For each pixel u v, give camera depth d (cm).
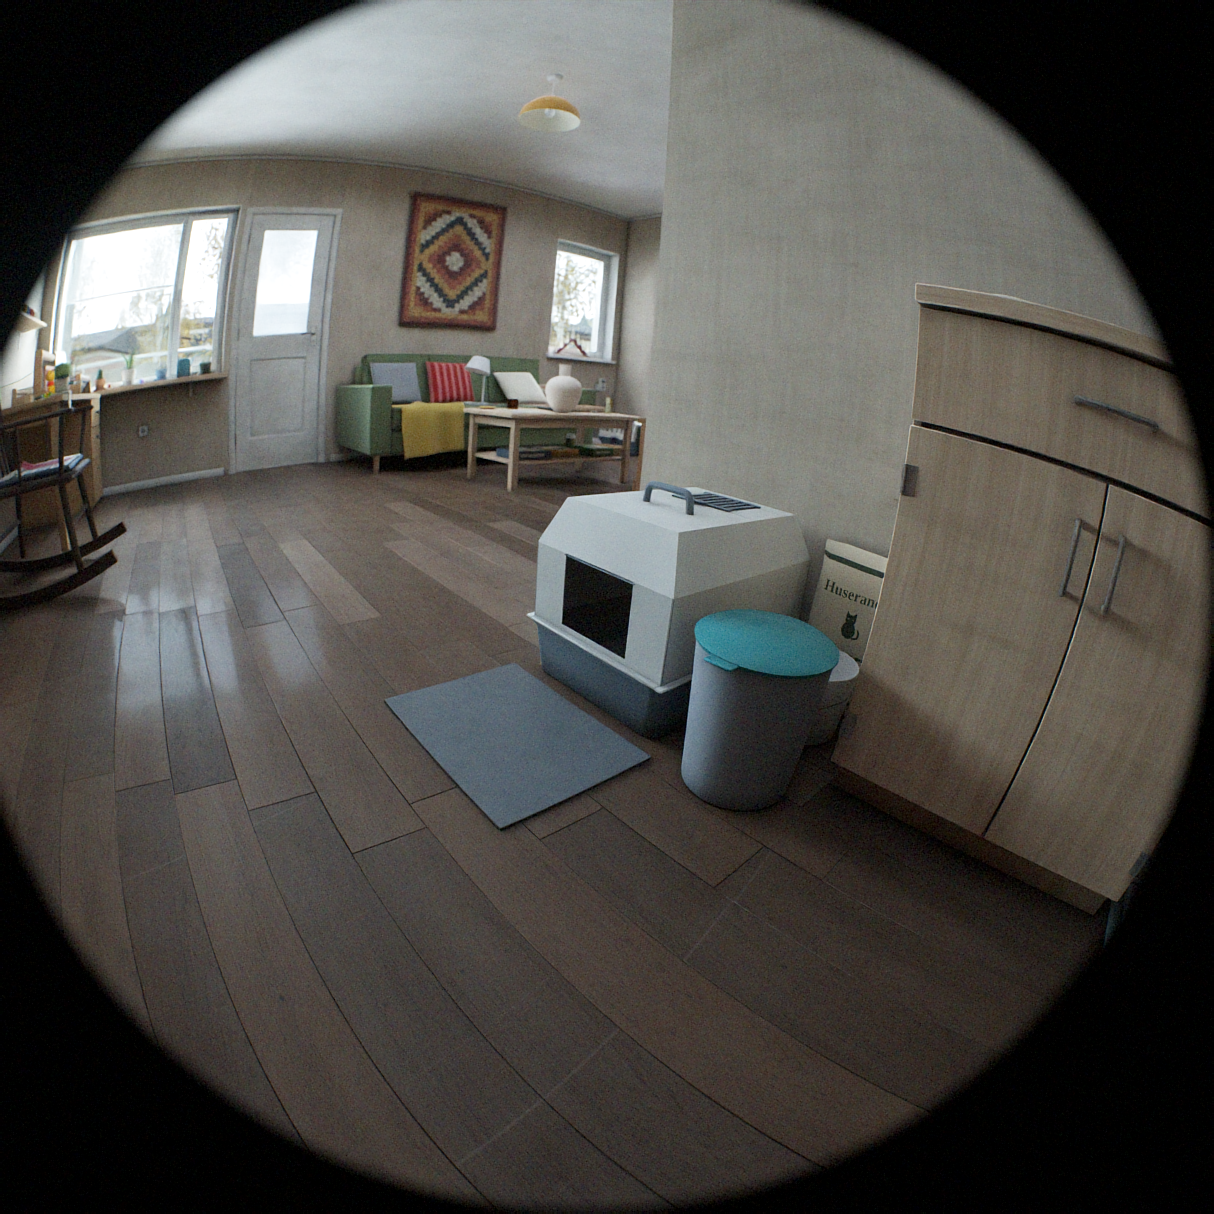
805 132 100.3
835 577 116.6
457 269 414.4
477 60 191.4
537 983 55.6
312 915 59.3
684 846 80.6
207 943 49.0
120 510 249.5
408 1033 45.8
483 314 446.4
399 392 381.0
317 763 89.8
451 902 66.5
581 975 57.3
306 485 317.1
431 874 70.8
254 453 364.9
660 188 401.3
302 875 65.5
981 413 59.9
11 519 186.5
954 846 75.5
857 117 88.0
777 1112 36.8
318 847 71.4
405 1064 41.6
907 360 102.4
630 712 109.4
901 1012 47.1
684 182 133.0
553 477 378.6
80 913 42.7
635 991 55.2
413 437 359.9
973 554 65.0
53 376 168.0
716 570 103.6
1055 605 55.8
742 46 100.2
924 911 63.4
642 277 514.1
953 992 47.8
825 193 103.6
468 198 395.1
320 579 172.9
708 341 142.2
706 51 109.2
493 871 73.1
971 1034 40.1
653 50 178.3
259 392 351.7
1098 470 47.7
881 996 50.4
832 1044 44.8
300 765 88.3
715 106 115.9
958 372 61.1
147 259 253.8
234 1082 31.6
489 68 201.7
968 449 62.7
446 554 206.3
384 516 253.6
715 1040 47.7
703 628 88.9
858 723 83.4
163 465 315.4
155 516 238.3
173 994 39.3
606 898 70.1
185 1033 34.8
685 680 104.3
